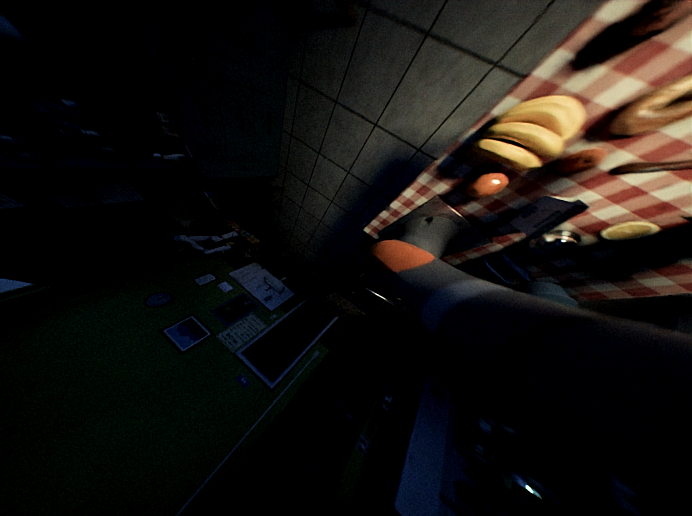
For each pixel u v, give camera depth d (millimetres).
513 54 618
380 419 2189
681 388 61
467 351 151
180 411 1690
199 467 1522
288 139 1469
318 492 1809
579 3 505
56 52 749
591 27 254
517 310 135
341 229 1843
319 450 2252
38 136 900
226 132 1166
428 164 990
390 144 1038
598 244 394
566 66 283
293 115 1293
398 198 606
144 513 1302
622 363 75
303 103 1188
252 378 2058
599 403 72
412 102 858
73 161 997
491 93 701
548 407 88
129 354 1814
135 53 723
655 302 815
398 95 872
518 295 159
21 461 1261
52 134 922
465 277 220
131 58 774
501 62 642
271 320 2584
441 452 2344
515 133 315
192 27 730
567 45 272
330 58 936
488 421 1251
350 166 1291
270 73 1037
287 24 901
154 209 1650
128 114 1028
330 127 1186
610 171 323
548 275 491
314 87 1079
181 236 1597
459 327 163
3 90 748
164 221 1833
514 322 125
